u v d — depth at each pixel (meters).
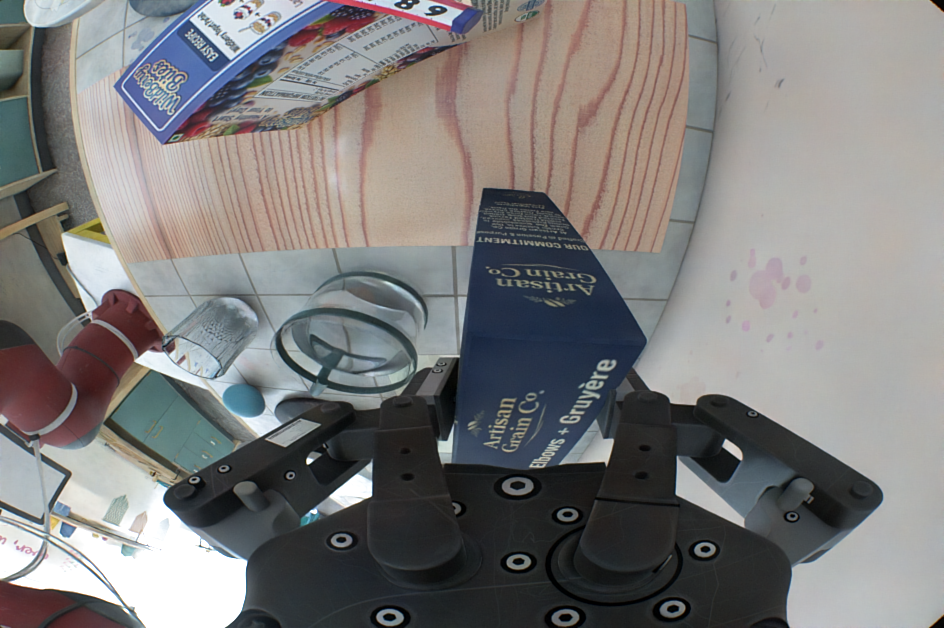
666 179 0.230
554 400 0.099
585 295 0.101
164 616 1.089
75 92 0.144
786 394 0.148
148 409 1.736
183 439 2.011
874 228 0.087
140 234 0.282
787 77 0.099
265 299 0.341
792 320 0.151
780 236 0.157
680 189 0.235
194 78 0.082
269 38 0.074
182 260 0.308
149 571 1.367
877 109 0.056
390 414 0.087
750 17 0.089
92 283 0.489
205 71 0.081
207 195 0.254
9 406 0.185
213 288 0.334
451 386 0.116
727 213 0.208
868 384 0.091
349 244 0.290
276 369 0.425
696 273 0.262
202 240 0.289
